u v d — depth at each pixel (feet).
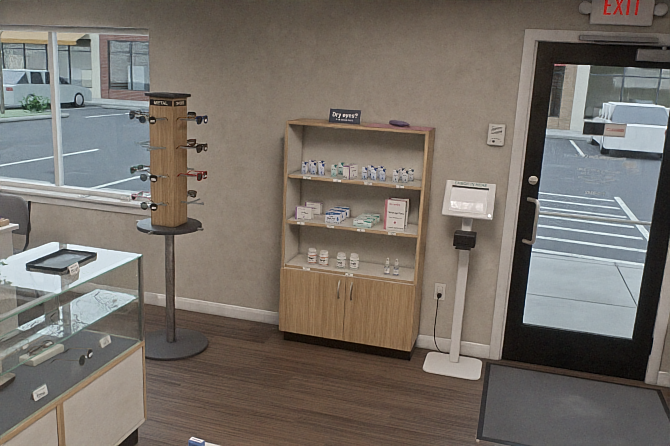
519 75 12.572
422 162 13.417
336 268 13.686
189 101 14.660
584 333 13.292
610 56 12.054
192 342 13.813
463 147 13.163
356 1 13.148
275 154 14.345
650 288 12.721
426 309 14.117
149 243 15.756
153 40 14.593
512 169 12.945
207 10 14.083
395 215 13.053
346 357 13.642
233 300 15.430
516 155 12.866
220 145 14.674
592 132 12.442
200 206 15.147
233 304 15.454
